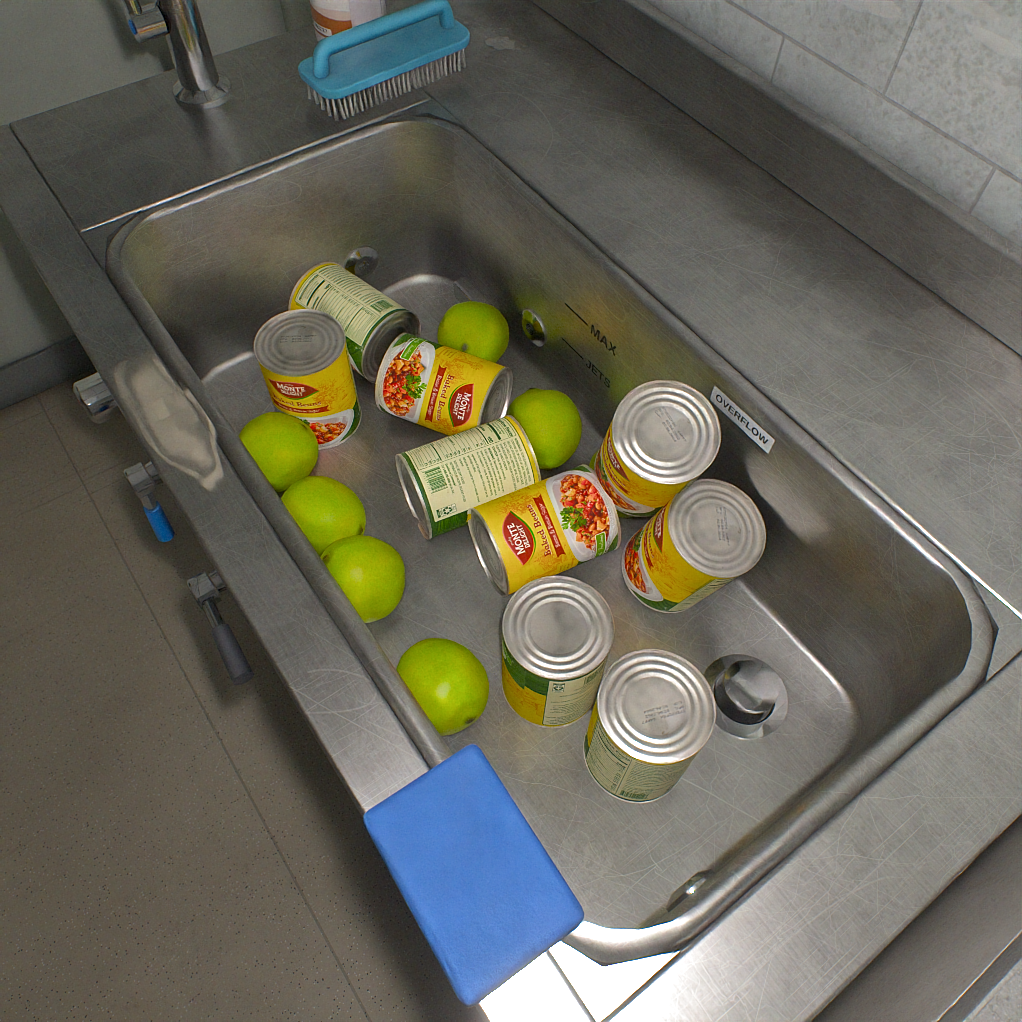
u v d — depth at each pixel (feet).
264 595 1.594
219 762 4.331
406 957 3.865
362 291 2.535
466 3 2.797
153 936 3.891
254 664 4.625
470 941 1.188
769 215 2.232
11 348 5.332
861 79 2.035
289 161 2.318
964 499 1.746
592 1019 1.233
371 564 2.060
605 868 1.891
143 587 4.868
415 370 2.384
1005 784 1.428
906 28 1.883
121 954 3.849
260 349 2.286
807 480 1.854
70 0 4.199
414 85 2.506
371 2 2.510
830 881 1.339
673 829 1.939
